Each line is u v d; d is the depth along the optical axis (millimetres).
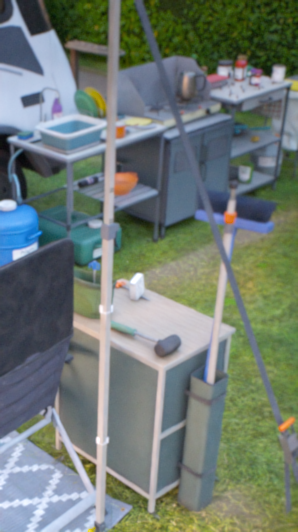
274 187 6298
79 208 6250
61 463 3778
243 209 2873
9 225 4945
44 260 2797
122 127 5037
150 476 3387
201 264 5379
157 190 5467
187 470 3399
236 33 8149
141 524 3436
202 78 5684
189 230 5804
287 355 4427
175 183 5530
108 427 3475
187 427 3294
